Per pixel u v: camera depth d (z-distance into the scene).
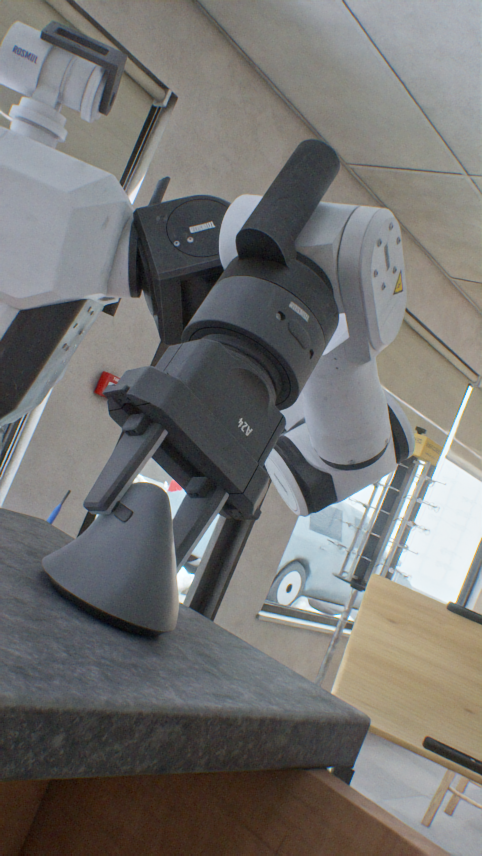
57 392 2.991
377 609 1.792
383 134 3.360
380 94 3.063
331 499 0.781
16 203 0.841
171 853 0.463
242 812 0.445
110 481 0.484
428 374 4.939
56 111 0.904
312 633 4.683
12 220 0.842
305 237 0.579
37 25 2.621
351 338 0.622
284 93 3.370
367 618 1.756
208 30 3.052
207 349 0.516
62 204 0.840
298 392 0.552
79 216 0.846
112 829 0.490
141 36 2.853
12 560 0.476
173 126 3.052
